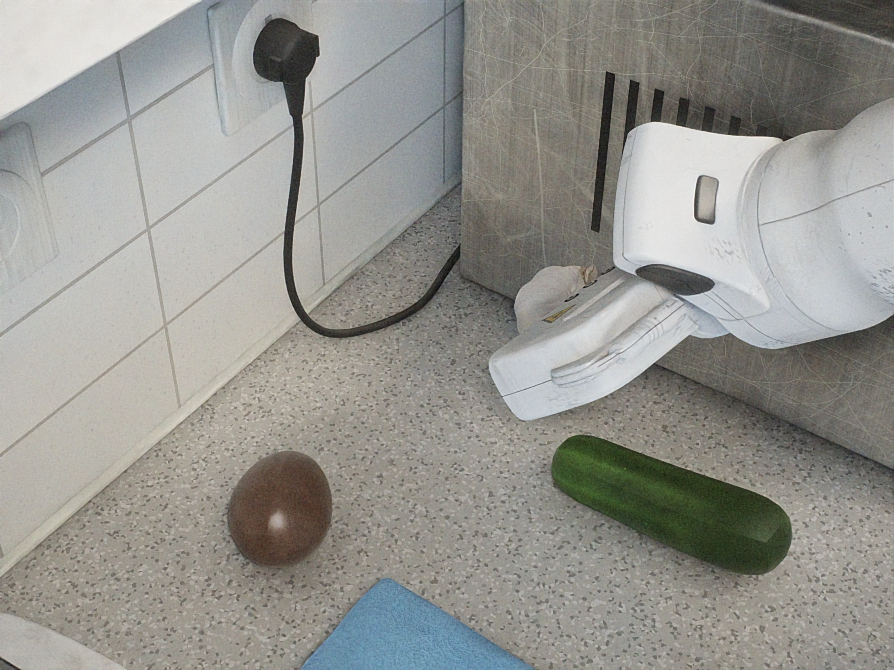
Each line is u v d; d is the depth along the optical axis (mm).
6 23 244
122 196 770
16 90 252
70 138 718
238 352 931
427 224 1049
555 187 879
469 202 933
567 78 823
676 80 778
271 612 783
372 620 766
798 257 564
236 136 835
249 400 908
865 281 545
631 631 775
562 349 621
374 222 1015
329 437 884
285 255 899
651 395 914
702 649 766
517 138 874
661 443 882
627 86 801
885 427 832
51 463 810
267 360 937
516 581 800
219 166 833
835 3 717
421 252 1024
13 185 684
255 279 913
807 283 567
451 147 1069
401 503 843
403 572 804
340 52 893
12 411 763
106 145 743
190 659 759
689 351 891
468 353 943
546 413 646
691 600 791
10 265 704
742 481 858
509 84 853
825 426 859
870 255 533
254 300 922
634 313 628
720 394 915
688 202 582
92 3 259
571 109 835
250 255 897
